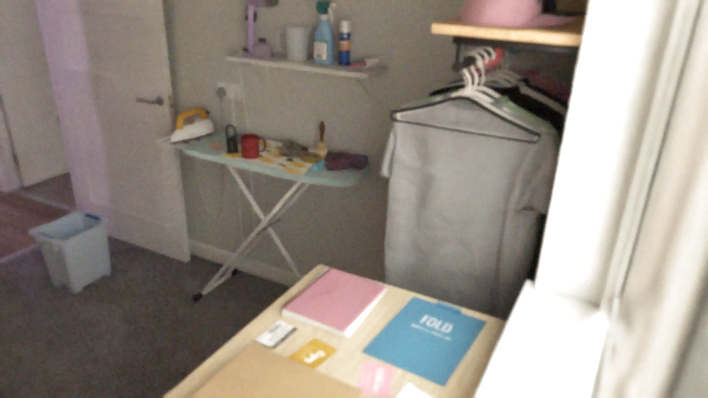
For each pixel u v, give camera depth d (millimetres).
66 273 2951
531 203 1494
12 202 4052
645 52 1055
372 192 2641
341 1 2367
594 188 1190
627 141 1126
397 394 1161
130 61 2941
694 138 364
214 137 2759
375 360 1258
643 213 1091
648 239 409
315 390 1096
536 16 1256
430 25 2221
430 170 1589
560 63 2041
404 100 2392
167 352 2577
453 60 2227
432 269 1710
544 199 1457
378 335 1337
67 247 2876
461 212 1590
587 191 1199
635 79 1079
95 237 3021
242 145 2454
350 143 2601
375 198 2645
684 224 344
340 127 2596
